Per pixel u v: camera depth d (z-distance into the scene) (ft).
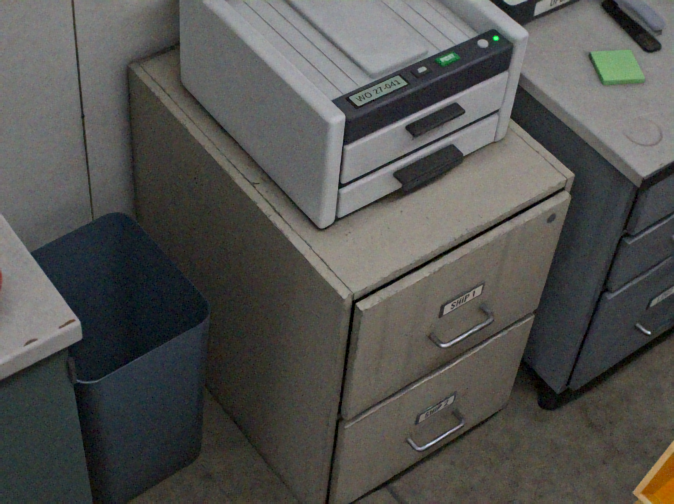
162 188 7.434
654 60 7.105
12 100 6.723
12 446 5.284
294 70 5.960
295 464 7.592
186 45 6.665
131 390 6.850
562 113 6.805
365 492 7.722
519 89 7.081
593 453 8.218
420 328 6.644
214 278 7.361
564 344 7.803
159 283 7.411
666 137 6.686
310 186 6.183
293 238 6.299
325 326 6.375
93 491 7.590
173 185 7.267
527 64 6.993
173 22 7.090
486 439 8.241
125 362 8.353
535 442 8.248
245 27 6.146
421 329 6.659
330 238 6.315
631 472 8.137
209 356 8.026
